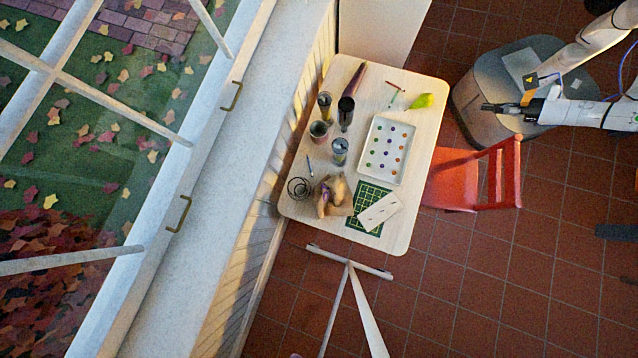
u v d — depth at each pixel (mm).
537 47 1249
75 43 341
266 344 1306
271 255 1251
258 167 684
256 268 1110
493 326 1256
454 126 1496
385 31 1041
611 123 660
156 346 602
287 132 927
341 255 1378
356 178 943
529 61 1225
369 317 493
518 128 1166
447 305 1288
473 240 1349
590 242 1312
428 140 957
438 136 1489
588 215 1341
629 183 1363
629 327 1227
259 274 1200
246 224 806
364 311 531
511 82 1218
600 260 1292
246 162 689
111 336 564
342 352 1274
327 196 896
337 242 1395
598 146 1416
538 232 1337
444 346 1251
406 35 1025
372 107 1003
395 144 960
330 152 973
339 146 794
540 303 1266
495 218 1366
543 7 1630
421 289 1313
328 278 1356
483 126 1297
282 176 1063
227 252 639
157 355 598
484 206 1016
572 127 1448
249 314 1193
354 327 1295
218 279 628
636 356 1201
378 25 1024
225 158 696
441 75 1575
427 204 1117
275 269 1385
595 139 1425
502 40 1600
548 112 726
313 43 765
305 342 1295
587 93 1180
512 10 1642
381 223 899
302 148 984
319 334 1299
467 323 1265
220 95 666
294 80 736
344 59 1060
